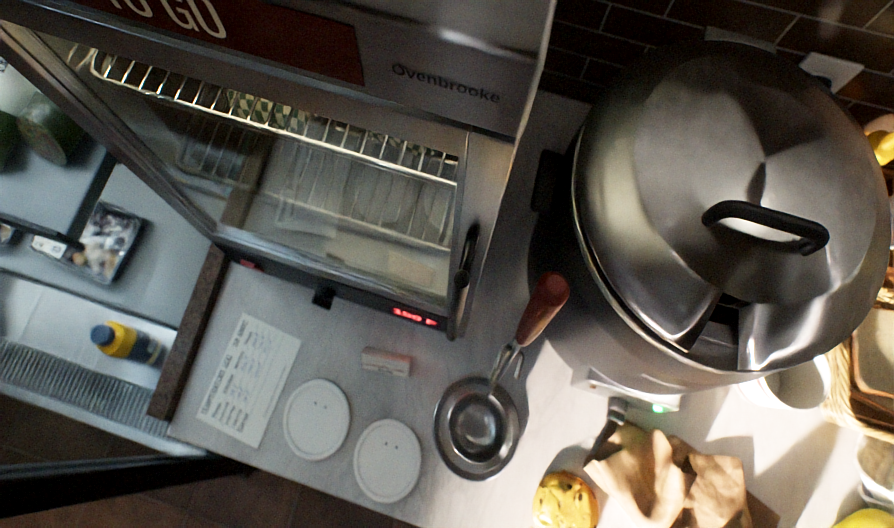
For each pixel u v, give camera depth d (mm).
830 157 435
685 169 433
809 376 676
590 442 706
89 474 641
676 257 425
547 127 845
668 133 447
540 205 561
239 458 699
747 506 673
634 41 712
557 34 744
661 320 439
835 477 694
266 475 1533
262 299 761
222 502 1512
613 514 680
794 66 492
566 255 528
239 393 721
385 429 702
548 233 585
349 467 696
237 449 702
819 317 421
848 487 691
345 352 740
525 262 779
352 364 735
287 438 696
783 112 447
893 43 602
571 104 857
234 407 715
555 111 853
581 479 692
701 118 445
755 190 424
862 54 625
